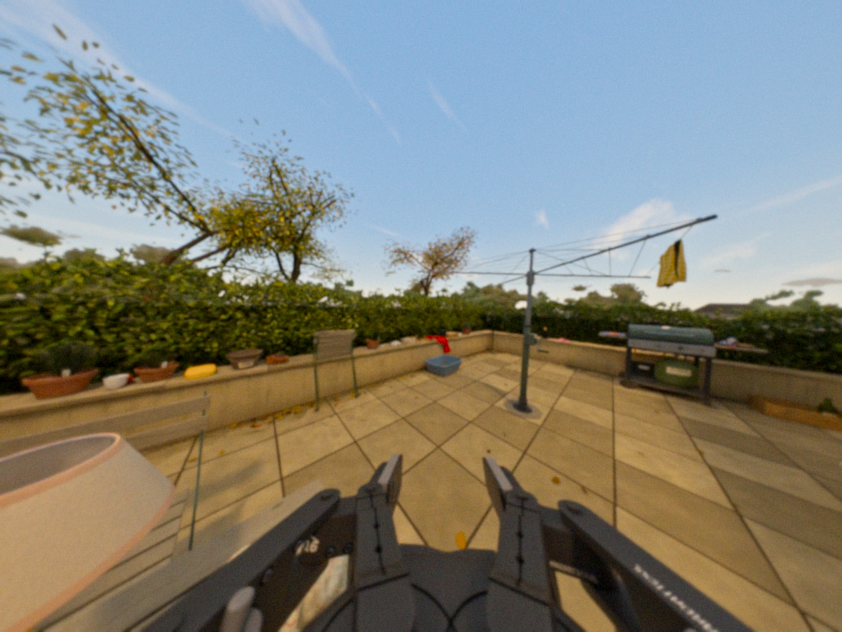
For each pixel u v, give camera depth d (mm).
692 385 1979
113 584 377
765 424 1589
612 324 3070
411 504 854
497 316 4633
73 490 144
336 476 980
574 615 557
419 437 1293
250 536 319
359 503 75
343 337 1842
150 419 560
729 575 654
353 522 73
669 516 838
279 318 1851
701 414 1715
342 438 1258
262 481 939
